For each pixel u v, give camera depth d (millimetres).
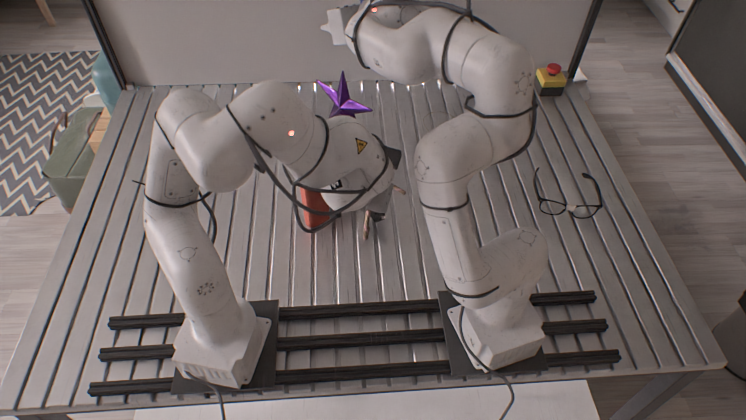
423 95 1476
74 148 2126
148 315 972
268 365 906
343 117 712
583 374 951
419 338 955
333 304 997
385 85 1503
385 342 960
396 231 1161
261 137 607
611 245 1134
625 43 3208
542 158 1313
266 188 1222
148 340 961
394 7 732
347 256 1098
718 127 2554
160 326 974
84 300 1013
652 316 1019
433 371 916
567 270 1087
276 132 612
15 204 2224
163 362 934
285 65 1457
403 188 1233
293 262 1099
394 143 1338
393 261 1092
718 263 2109
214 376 852
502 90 618
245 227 1143
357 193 773
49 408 882
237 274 1061
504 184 1250
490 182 1253
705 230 2223
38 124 2571
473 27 651
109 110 1794
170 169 719
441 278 1066
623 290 1072
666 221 2252
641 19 3410
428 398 1483
